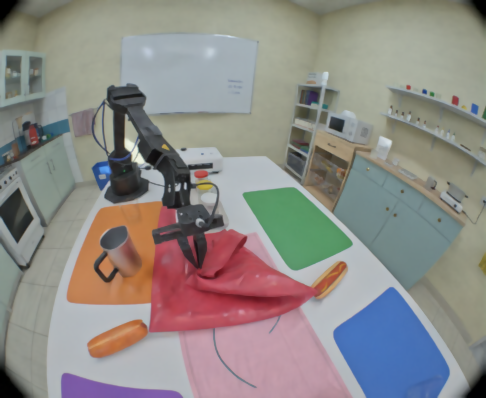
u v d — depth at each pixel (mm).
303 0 1312
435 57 558
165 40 1391
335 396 137
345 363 195
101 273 252
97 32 946
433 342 149
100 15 808
